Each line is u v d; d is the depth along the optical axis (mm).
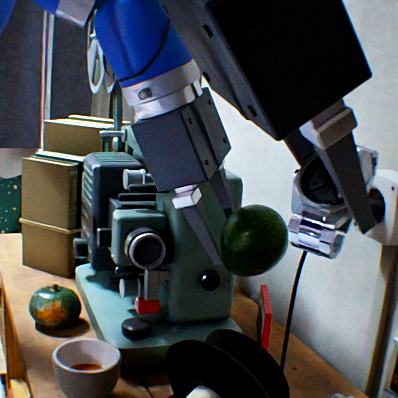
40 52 1355
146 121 567
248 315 891
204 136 585
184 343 555
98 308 775
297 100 261
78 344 658
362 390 692
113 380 617
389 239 607
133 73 552
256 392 525
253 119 283
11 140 1403
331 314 773
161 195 757
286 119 263
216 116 622
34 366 699
